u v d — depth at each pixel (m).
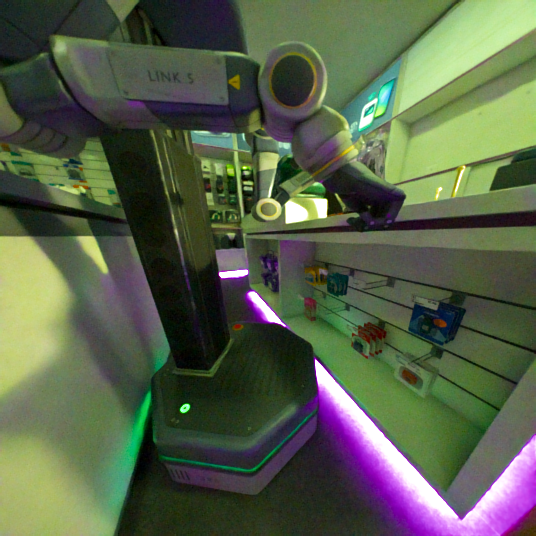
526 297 0.329
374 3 1.086
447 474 0.347
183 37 0.303
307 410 0.419
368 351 0.590
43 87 0.146
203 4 0.261
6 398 0.185
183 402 0.413
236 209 2.437
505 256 0.344
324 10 1.115
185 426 0.361
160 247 0.366
